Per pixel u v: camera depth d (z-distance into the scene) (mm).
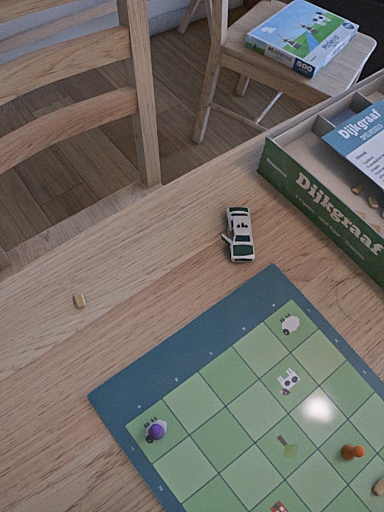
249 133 1622
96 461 365
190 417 388
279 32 1147
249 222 483
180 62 1822
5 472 353
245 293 455
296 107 1723
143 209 502
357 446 357
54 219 1370
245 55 1149
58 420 380
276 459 374
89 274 456
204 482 360
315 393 406
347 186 511
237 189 526
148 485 356
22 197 1406
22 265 780
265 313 445
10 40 1270
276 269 472
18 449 364
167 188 520
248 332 433
